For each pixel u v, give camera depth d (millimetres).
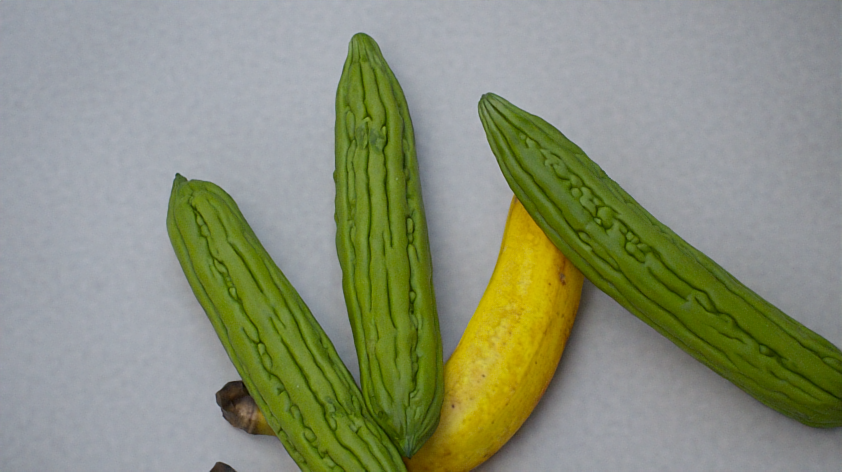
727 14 992
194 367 938
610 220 894
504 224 958
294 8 996
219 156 971
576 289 924
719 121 974
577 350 938
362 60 959
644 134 972
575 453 922
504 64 985
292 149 972
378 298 894
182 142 974
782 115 974
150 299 949
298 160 970
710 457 920
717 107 976
